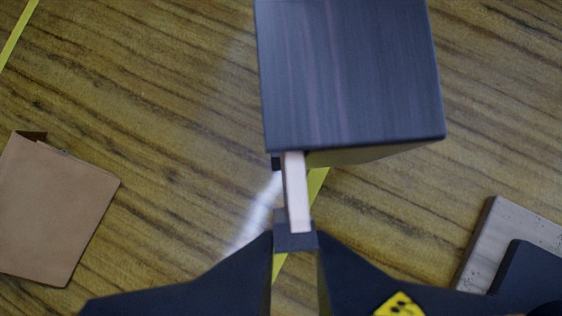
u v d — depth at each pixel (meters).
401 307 0.073
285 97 0.112
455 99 0.304
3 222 0.268
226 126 0.321
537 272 0.251
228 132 0.320
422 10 0.116
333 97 0.113
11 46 0.356
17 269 0.283
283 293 0.299
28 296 0.321
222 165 0.317
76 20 0.351
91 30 0.347
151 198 0.320
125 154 0.327
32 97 0.346
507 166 0.293
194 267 0.309
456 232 0.291
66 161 0.288
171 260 0.312
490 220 0.274
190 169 0.320
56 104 0.341
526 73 0.300
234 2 0.335
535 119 0.295
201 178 0.318
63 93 0.342
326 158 0.146
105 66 0.340
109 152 0.329
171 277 0.310
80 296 0.316
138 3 0.345
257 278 0.088
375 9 0.116
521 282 0.252
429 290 0.080
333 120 0.112
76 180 0.297
